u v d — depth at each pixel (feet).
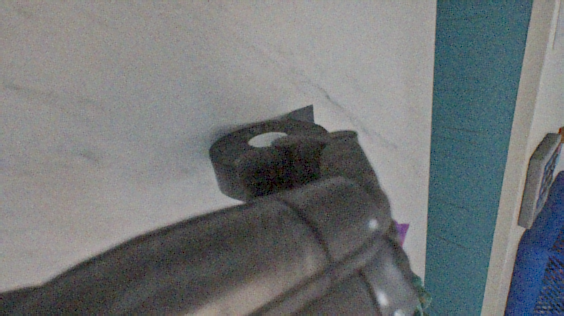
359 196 0.186
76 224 0.573
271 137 0.700
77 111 0.532
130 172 0.614
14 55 0.463
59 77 0.505
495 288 1.922
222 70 0.693
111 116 0.568
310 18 0.825
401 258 0.227
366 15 0.973
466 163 1.719
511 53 1.339
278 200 0.182
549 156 1.532
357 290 0.184
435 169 1.896
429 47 1.287
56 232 0.555
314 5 0.824
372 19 0.998
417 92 1.311
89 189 0.573
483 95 1.500
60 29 0.491
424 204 1.659
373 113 1.131
